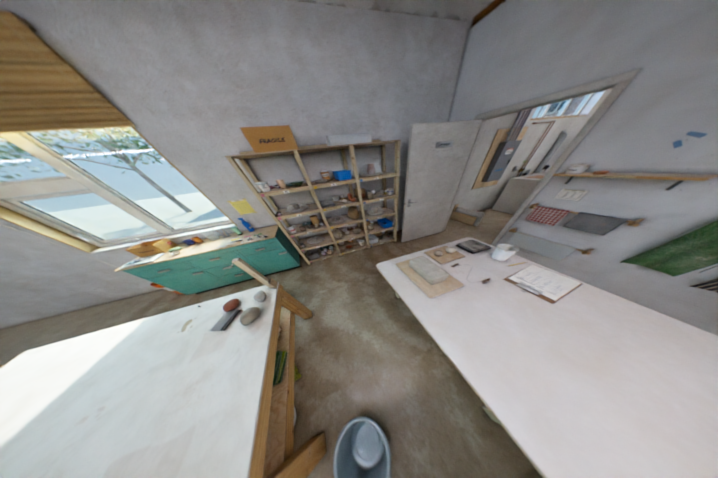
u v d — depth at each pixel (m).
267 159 1.622
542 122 2.438
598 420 0.429
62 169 1.287
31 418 0.610
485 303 0.782
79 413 0.608
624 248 1.174
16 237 1.407
